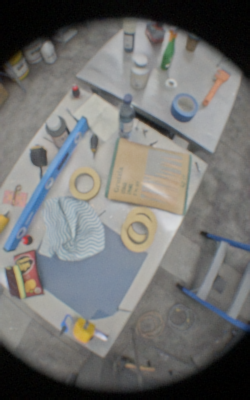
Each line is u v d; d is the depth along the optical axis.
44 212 0.620
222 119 0.672
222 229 1.505
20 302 1.403
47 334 1.362
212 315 1.386
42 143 0.671
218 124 0.668
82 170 0.630
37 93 1.729
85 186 0.647
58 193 0.641
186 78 0.704
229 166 1.599
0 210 0.626
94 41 1.857
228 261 1.460
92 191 0.619
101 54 0.726
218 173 1.587
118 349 1.347
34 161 0.595
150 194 0.593
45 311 0.573
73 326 0.568
